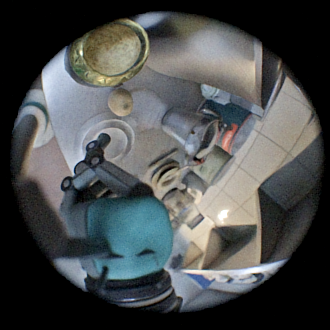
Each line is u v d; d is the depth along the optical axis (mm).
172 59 124
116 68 126
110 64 125
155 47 113
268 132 395
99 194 97
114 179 74
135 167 358
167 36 85
